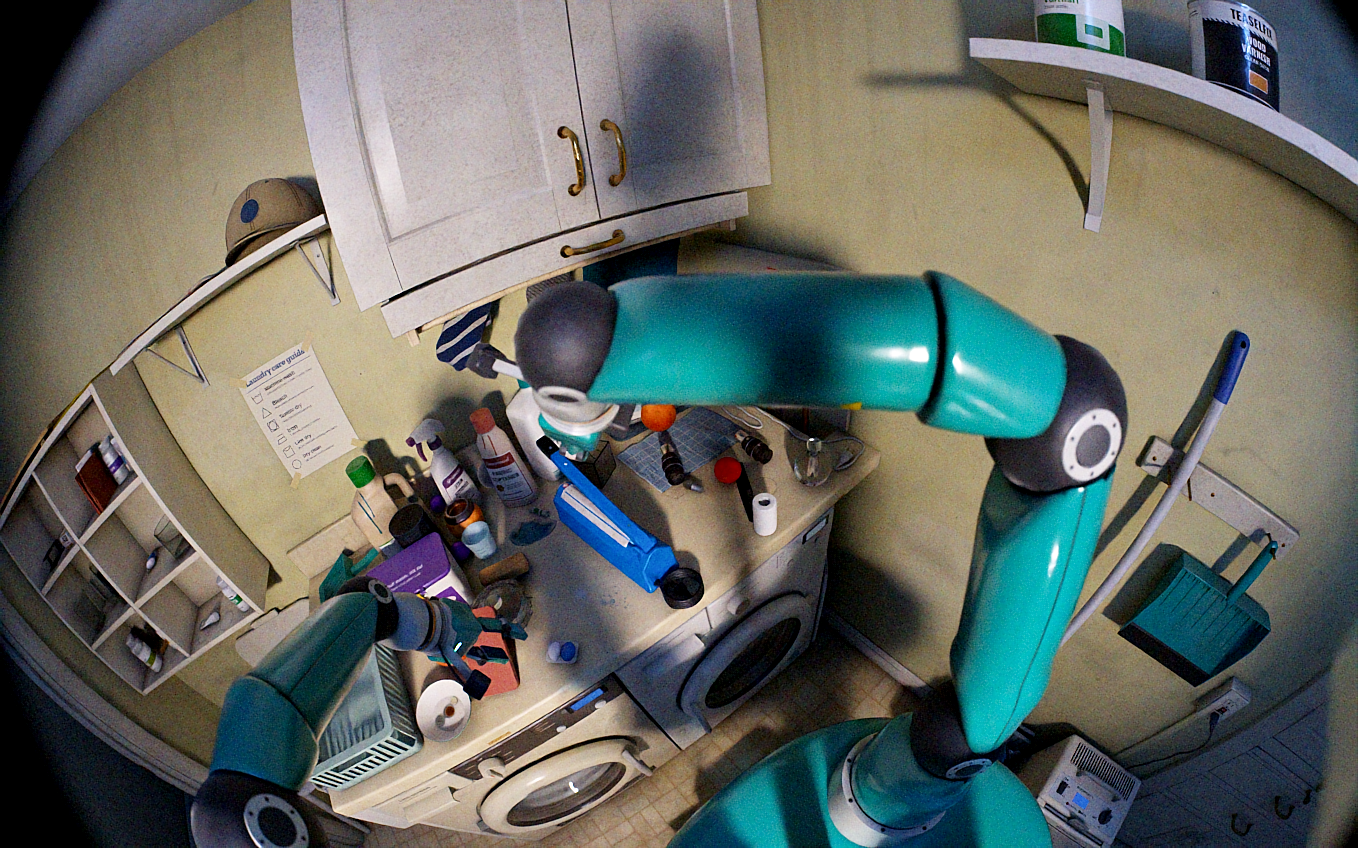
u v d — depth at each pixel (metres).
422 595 0.606
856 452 0.962
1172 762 0.429
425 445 0.887
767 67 0.661
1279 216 0.150
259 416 0.571
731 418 1.110
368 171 0.378
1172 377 0.379
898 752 0.355
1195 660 0.369
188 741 0.327
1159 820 0.423
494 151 0.480
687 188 0.709
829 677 1.370
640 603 0.710
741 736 1.233
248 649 0.616
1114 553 0.544
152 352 0.279
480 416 0.786
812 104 0.646
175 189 0.256
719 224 0.846
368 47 0.282
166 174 0.223
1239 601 0.292
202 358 0.434
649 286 0.209
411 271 0.483
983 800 0.351
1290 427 0.216
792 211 0.827
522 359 0.215
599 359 0.217
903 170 0.594
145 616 0.288
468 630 0.420
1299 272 0.150
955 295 0.170
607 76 0.515
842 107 0.607
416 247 0.473
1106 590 0.505
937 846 0.318
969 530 0.828
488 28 0.369
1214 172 0.210
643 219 0.682
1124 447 0.482
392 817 0.489
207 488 0.499
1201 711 0.355
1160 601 0.441
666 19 0.508
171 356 0.371
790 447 0.999
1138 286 0.379
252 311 0.494
